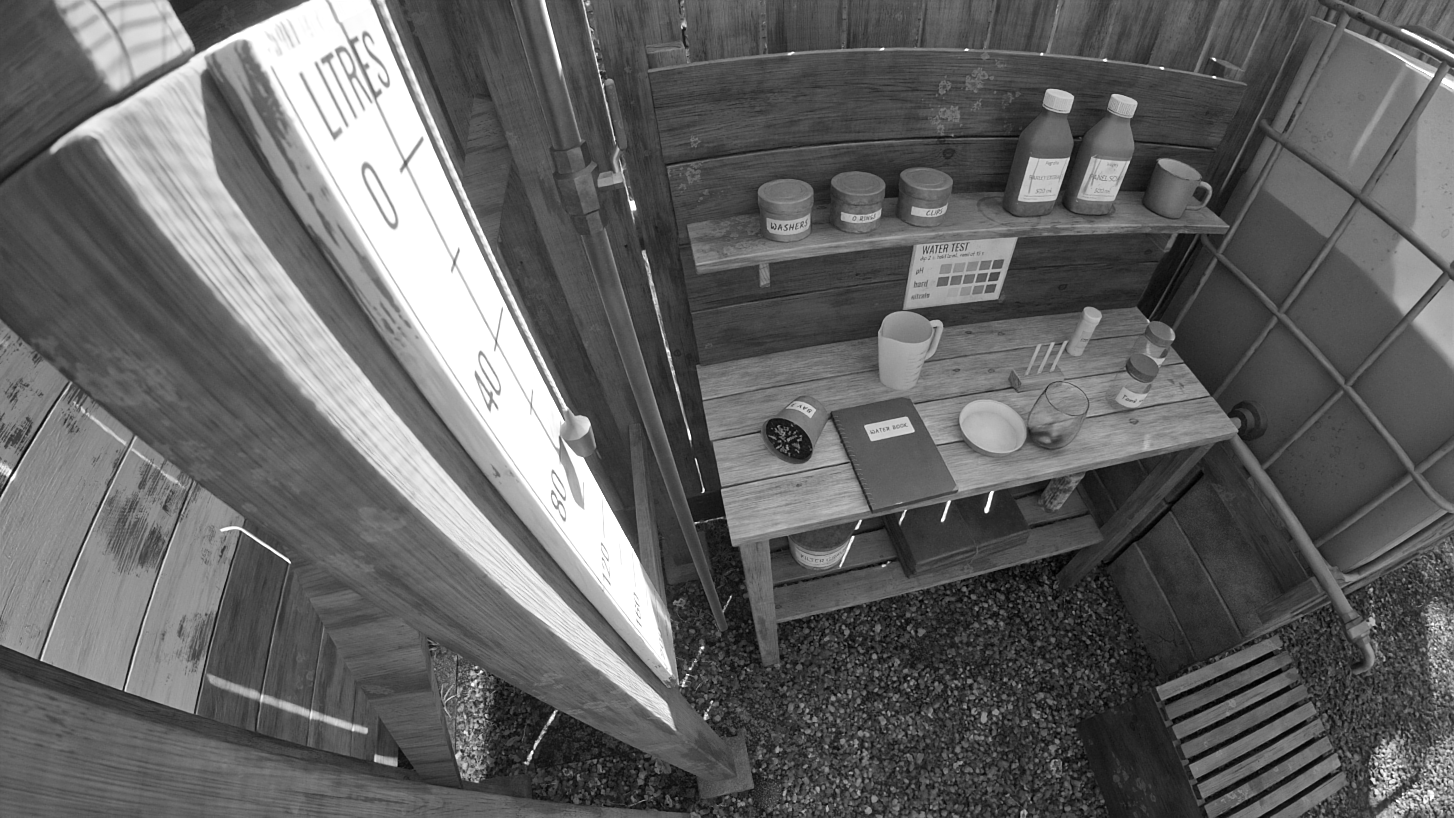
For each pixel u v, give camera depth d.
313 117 0.113
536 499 0.278
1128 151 0.648
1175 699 1.079
